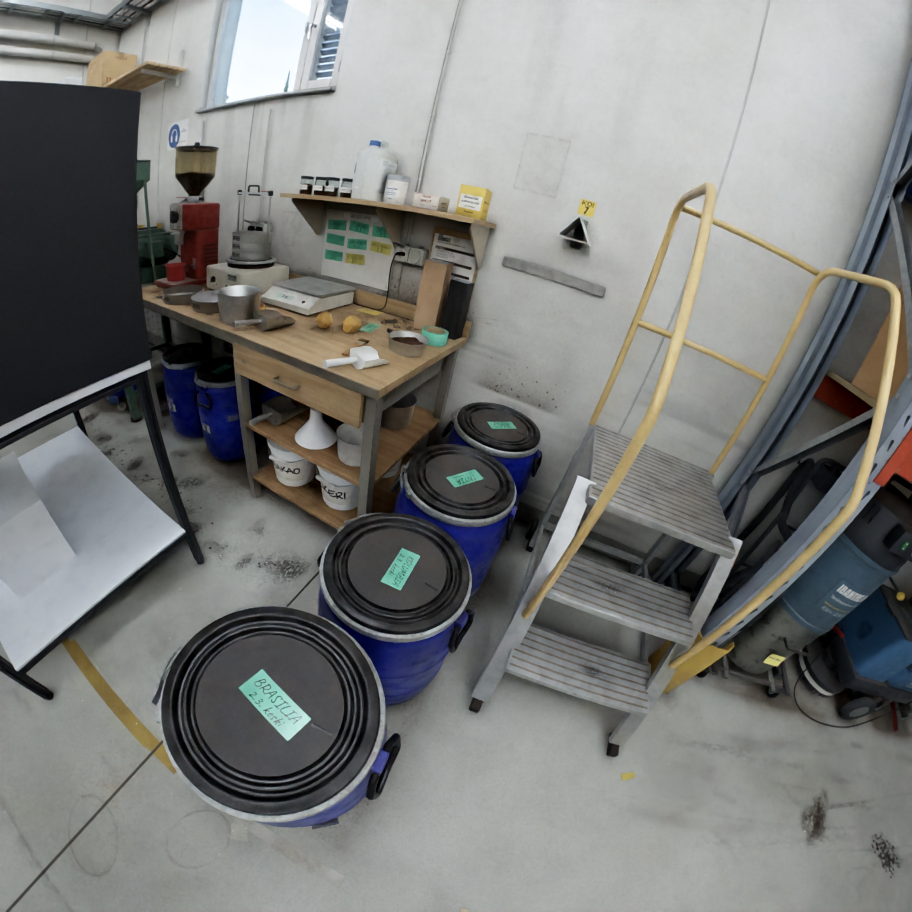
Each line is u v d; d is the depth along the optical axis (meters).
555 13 0.815
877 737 0.868
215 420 1.626
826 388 0.987
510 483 1.184
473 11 0.897
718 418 1.308
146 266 1.721
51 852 0.308
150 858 0.431
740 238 0.986
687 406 1.347
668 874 0.590
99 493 1.139
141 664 0.879
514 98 1.051
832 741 0.910
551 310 1.409
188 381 1.672
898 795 0.588
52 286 0.488
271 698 0.446
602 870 0.626
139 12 1.134
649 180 1.031
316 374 1.083
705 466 1.416
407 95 1.169
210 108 1.442
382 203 1.204
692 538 0.927
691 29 0.678
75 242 0.495
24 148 0.305
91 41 1.194
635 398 1.432
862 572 0.787
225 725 0.390
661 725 1.066
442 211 1.269
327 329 1.340
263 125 1.438
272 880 0.503
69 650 0.792
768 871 0.521
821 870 0.459
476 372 1.668
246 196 1.686
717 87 0.758
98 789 0.512
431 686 1.126
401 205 1.184
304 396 1.155
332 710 0.459
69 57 1.116
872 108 0.521
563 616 1.471
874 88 0.480
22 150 0.304
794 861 0.523
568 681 0.988
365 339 1.299
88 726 0.640
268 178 1.585
